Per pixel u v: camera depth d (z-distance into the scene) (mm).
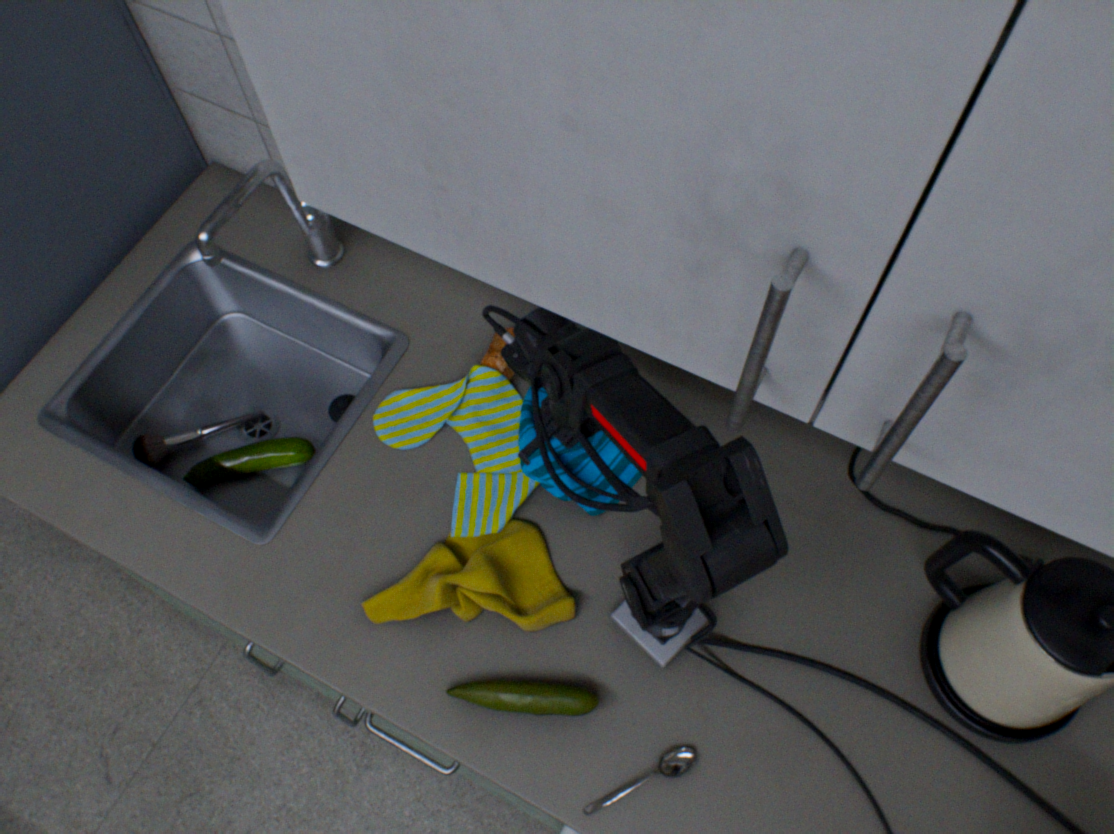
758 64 431
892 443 551
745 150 478
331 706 1963
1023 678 938
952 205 442
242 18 599
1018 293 467
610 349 882
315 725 1946
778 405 663
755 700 1081
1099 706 1070
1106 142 378
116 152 1333
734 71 441
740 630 1119
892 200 458
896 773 1041
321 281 1369
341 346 1423
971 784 1034
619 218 576
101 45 1234
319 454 1237
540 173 578
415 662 1109
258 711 1962
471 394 1250
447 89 556
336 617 1137
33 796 1894
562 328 970
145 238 1412
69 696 1984
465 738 1068
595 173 552
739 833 1017
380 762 1910
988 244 451
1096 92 363
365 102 608
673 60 453
